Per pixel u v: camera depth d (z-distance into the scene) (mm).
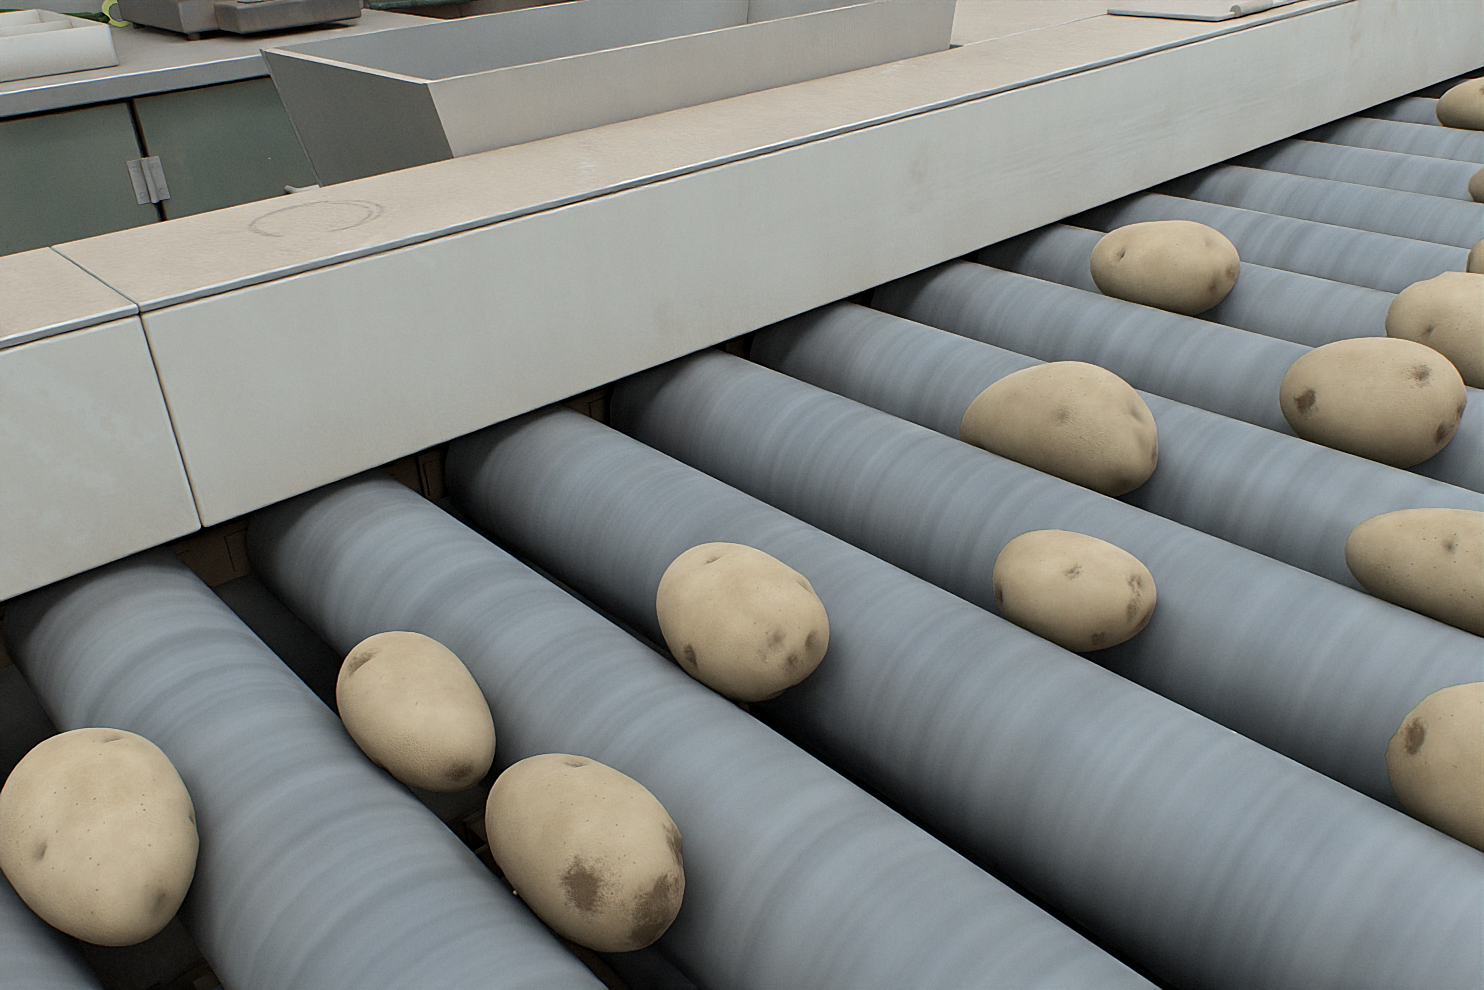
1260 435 435
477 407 459
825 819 280
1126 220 699
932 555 420
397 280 422
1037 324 566
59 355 361
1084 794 297
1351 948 254
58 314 365
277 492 418
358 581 399
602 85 556
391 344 428
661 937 292
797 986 258
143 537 394
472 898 270
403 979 248
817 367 558
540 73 535
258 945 271
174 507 397
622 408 538
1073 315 559
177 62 1776
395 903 264
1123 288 572
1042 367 445
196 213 1839
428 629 370
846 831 276
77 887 270
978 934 249
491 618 361
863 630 351
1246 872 270
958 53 677
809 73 633
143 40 2008
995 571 370
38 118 1668
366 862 276
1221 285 557
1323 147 781
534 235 451
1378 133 821
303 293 402
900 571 377
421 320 433
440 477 509
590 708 323
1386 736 318
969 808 320
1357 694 324
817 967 257
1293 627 341
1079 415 424
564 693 330
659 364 510
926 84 605
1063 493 406
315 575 415
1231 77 721
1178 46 678
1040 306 571
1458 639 327
